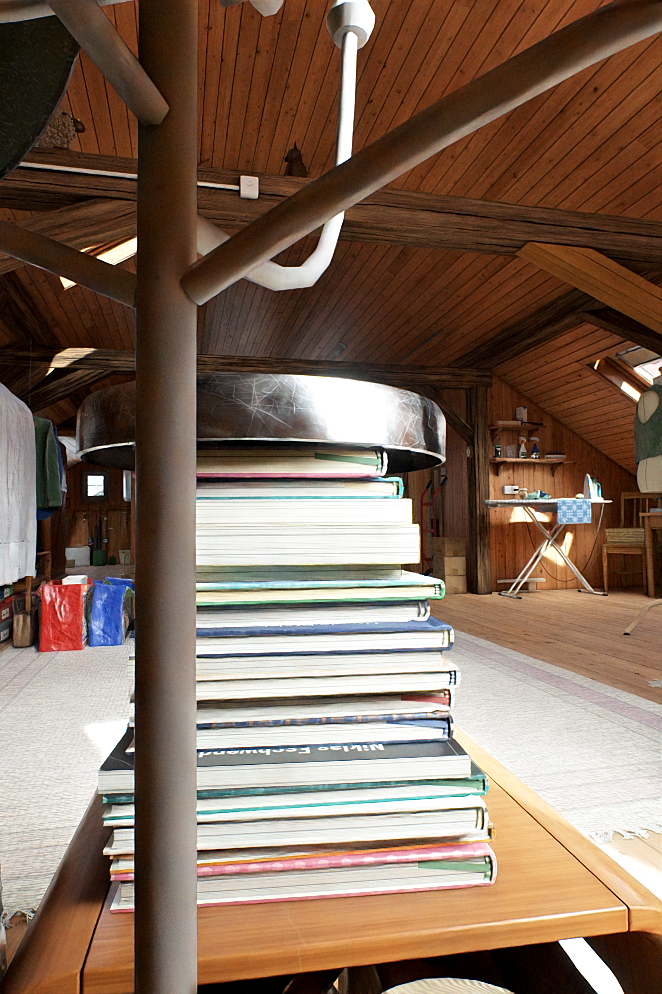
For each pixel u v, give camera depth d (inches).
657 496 239.38
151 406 5.49
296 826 13.72
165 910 5.29
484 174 157.65
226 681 14.40
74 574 358.19
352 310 263.99
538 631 152.27
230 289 265.16
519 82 4.86
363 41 12.92
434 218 112.06
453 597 226.35
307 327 306.08
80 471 454.94
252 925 12.75
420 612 15.67
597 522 254.61
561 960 18.98
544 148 141.09
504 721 82.06
